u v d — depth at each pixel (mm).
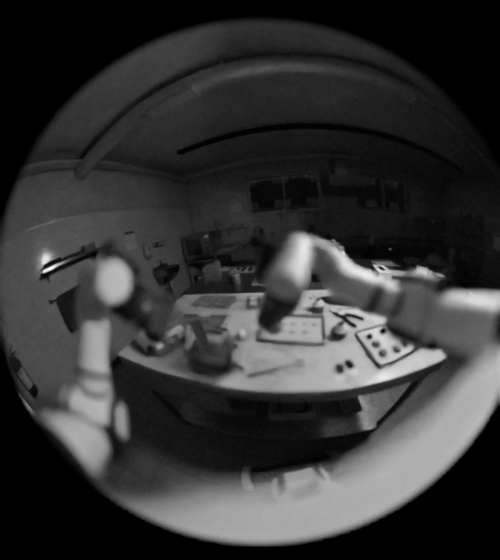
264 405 962
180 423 923
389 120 880
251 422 834
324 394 408
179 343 655
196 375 504
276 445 767
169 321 358
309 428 737
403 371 362
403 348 448
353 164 2608
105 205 1371
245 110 1158
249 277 1470
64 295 827
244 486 386
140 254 2148
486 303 55
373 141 1603
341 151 2311
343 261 262
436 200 2286
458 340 93
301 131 1711
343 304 848
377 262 1490
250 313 892
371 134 1334
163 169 2326
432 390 685
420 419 520
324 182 2684
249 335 713
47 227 552
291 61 305
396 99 435
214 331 665
